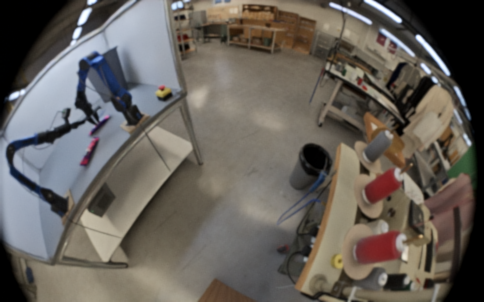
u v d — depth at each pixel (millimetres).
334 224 355
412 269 205
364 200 263
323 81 2663
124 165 1094
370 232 220
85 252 842
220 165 1377
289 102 1975
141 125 586
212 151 1460
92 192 466
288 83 2349
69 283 573
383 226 232
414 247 255
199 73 2521
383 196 210
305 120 1768
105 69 314
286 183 1293
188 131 995
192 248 1007
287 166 1385
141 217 1102
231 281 893
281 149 1490
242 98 1970
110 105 738
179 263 942
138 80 851
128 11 295
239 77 2380
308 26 3310
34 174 364
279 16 3497
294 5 2733
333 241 330
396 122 1400
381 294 87
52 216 318
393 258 110
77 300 502
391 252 115
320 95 2220
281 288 856
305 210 1165
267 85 2235
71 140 586
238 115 1756
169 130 1626
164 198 1201
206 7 4072
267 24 2904
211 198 1214
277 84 2284
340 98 1293
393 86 1171
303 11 2810
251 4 3312
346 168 454
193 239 1042
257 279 900
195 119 1717
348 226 349
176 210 1152
